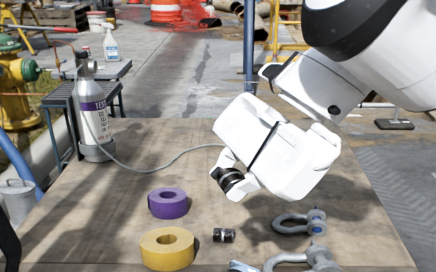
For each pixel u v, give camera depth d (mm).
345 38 381
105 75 2970
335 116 522
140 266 856
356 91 509
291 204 1066
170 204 983
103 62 3262
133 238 940
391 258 880
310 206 1058
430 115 4059
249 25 4254
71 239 936
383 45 388
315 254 839
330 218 1011
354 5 366
